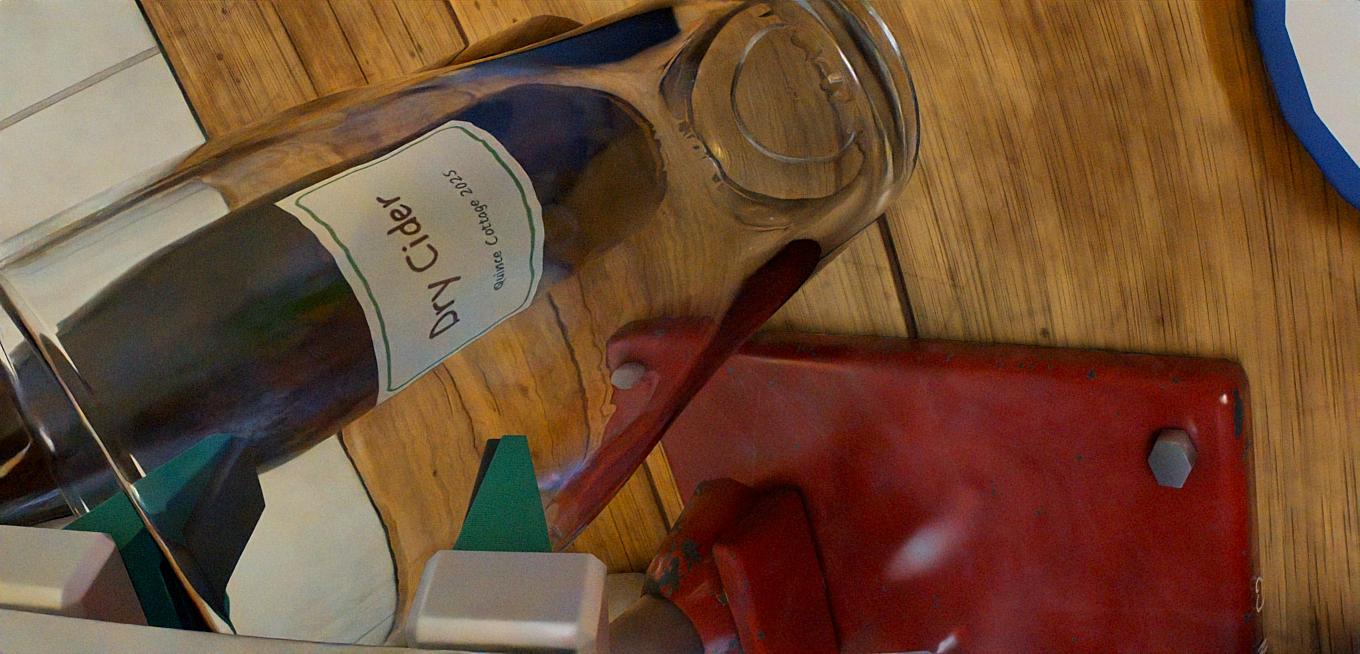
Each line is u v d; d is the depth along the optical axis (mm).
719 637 270
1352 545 122
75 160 404
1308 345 116
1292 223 112
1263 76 107
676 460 308
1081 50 138
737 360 263
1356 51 91
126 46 408
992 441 191
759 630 257
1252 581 132
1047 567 184
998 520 196
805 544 261
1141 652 158
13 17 392
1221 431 126
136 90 410
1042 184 164
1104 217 150
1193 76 117
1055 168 158
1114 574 163
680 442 302
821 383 237
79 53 402
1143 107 129
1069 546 175
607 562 408
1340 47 92
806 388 243
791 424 254
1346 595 126
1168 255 136
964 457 201
